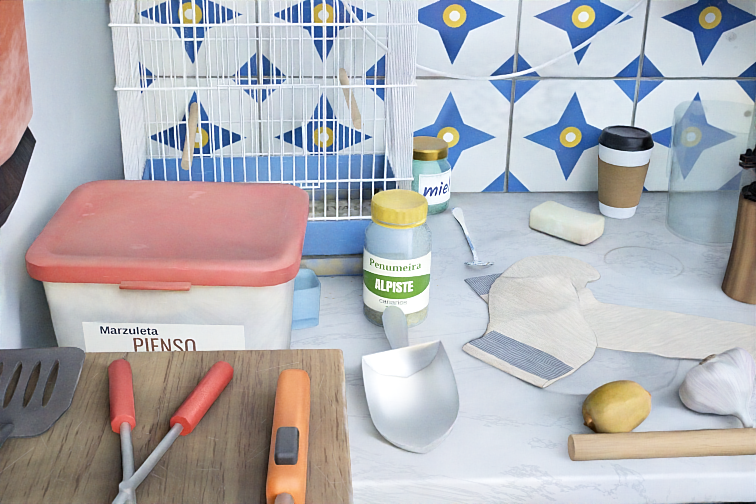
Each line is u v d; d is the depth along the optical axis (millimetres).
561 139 1291
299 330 984
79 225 789
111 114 1180
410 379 900
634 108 1286
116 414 565
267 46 1216
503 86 1256
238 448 560
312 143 1272
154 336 755
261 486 531
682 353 949
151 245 758
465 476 782
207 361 643
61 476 535
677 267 1130
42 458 548
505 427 843
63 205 814
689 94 1277
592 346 959
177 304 741
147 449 558
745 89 1279
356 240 1076
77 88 1005
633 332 988
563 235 1184
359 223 1068
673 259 1149
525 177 1310
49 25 898
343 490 529
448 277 1096
